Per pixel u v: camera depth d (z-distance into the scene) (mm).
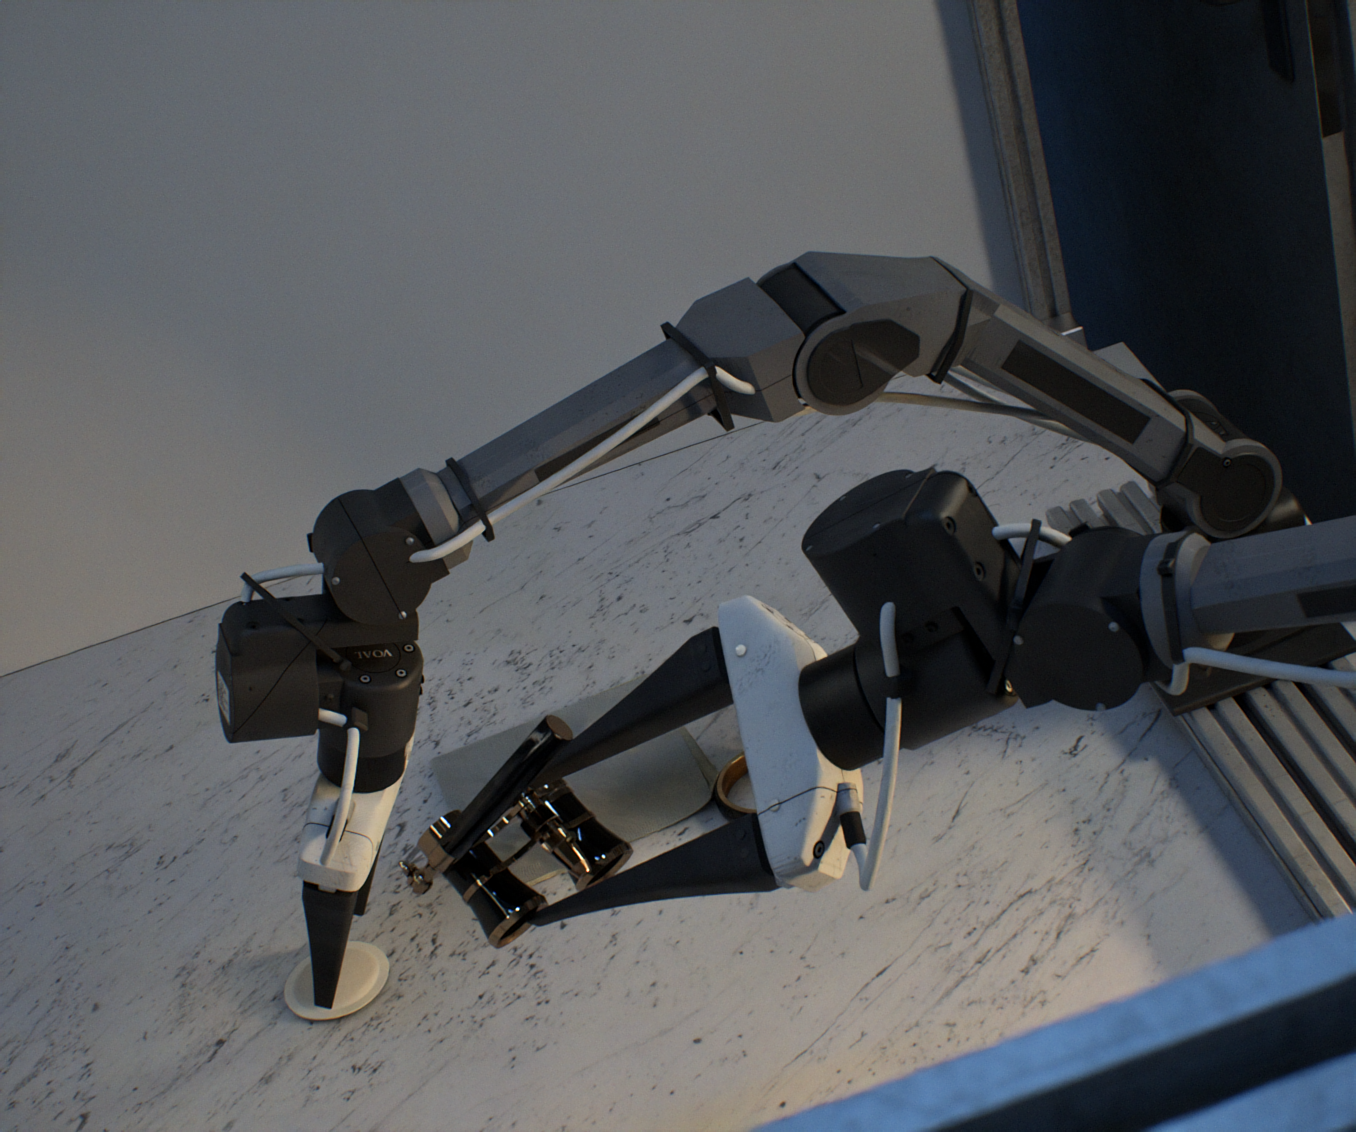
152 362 1829
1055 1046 249
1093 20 2602
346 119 1769
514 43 1768
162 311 1811
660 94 1813
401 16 1739
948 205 1913
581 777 1650
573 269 1869
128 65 1711
